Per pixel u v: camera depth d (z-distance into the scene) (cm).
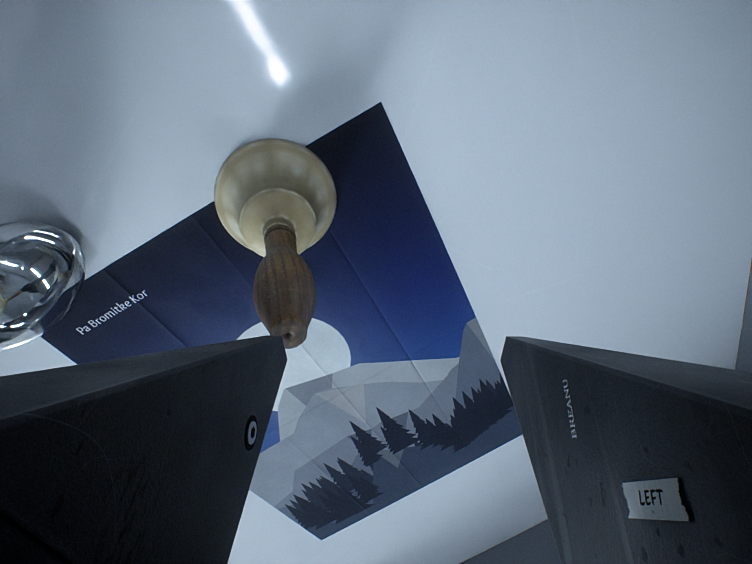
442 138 27.5
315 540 49.0
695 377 5.3
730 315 46.0
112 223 25.2
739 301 45.1
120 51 20.9
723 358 50.4
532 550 59.1
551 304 38.0
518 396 10.7
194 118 23.4
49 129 21.9
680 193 34.9
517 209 31.8
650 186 33.7
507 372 11.7
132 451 5.1
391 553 55.2
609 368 6.1
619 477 5.8
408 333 35.5
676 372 5.6
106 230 25.3
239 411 8.8
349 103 25.0
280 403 36.1
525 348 10.1
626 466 5.7
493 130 28.0
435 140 27.4
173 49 21.4
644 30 26.9
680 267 39.7
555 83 27.3
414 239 30.9
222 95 23.1
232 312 30.4
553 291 37.2
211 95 23.0
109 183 24.0
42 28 19.6
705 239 38.6
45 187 23.3
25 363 28.5
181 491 6.3
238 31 21.7
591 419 6.7
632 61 27.8
